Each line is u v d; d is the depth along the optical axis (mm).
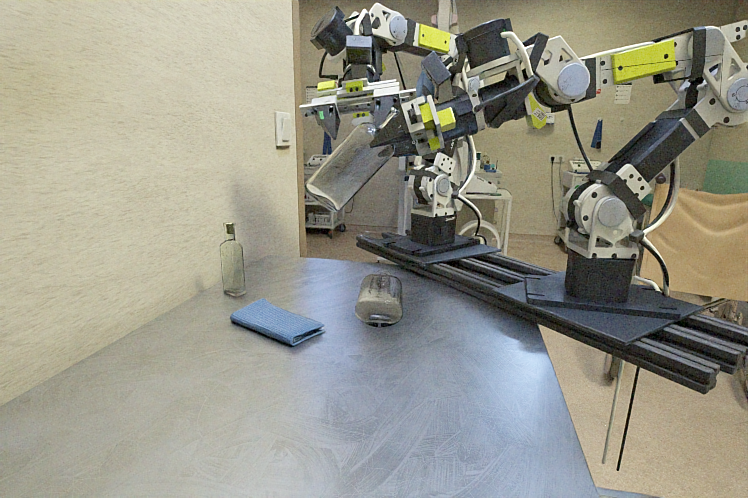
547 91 588
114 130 602
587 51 4351
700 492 1407
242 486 353
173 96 716
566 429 428
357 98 726
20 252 483
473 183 3323
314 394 483
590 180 647
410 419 441
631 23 4207
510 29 577
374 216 5284
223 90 858
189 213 780
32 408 449
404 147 669
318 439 410
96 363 541
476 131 611
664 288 659
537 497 345
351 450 396
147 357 558
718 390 1996
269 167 1080
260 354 570
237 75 905
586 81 565
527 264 895
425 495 346
